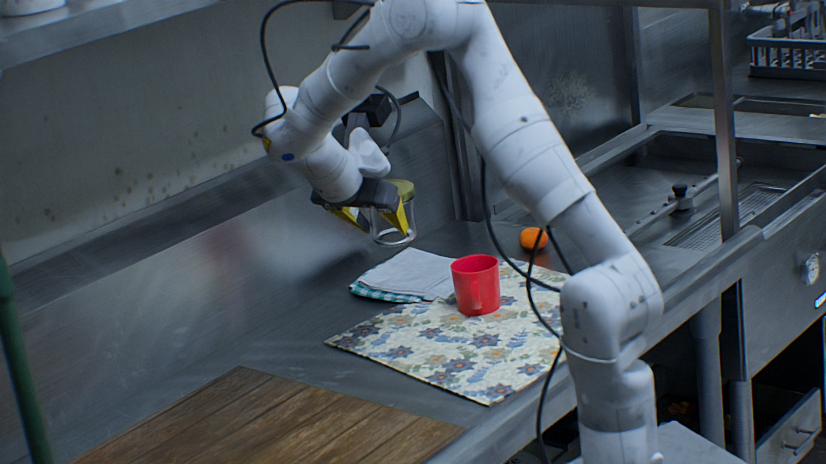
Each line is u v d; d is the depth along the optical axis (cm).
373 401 210.2
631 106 321.3
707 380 242.5
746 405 254.8
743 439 257.1
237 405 214.2
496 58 170.2
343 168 201.2
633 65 317.1
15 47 169.6
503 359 217.0
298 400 213.2
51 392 210.4
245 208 237.0
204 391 220.4
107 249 218.9
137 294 220.7
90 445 208.5
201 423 210.0
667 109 335.3
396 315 238.4
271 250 242.4
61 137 212.9
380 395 211.8
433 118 273.4
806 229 263.7
